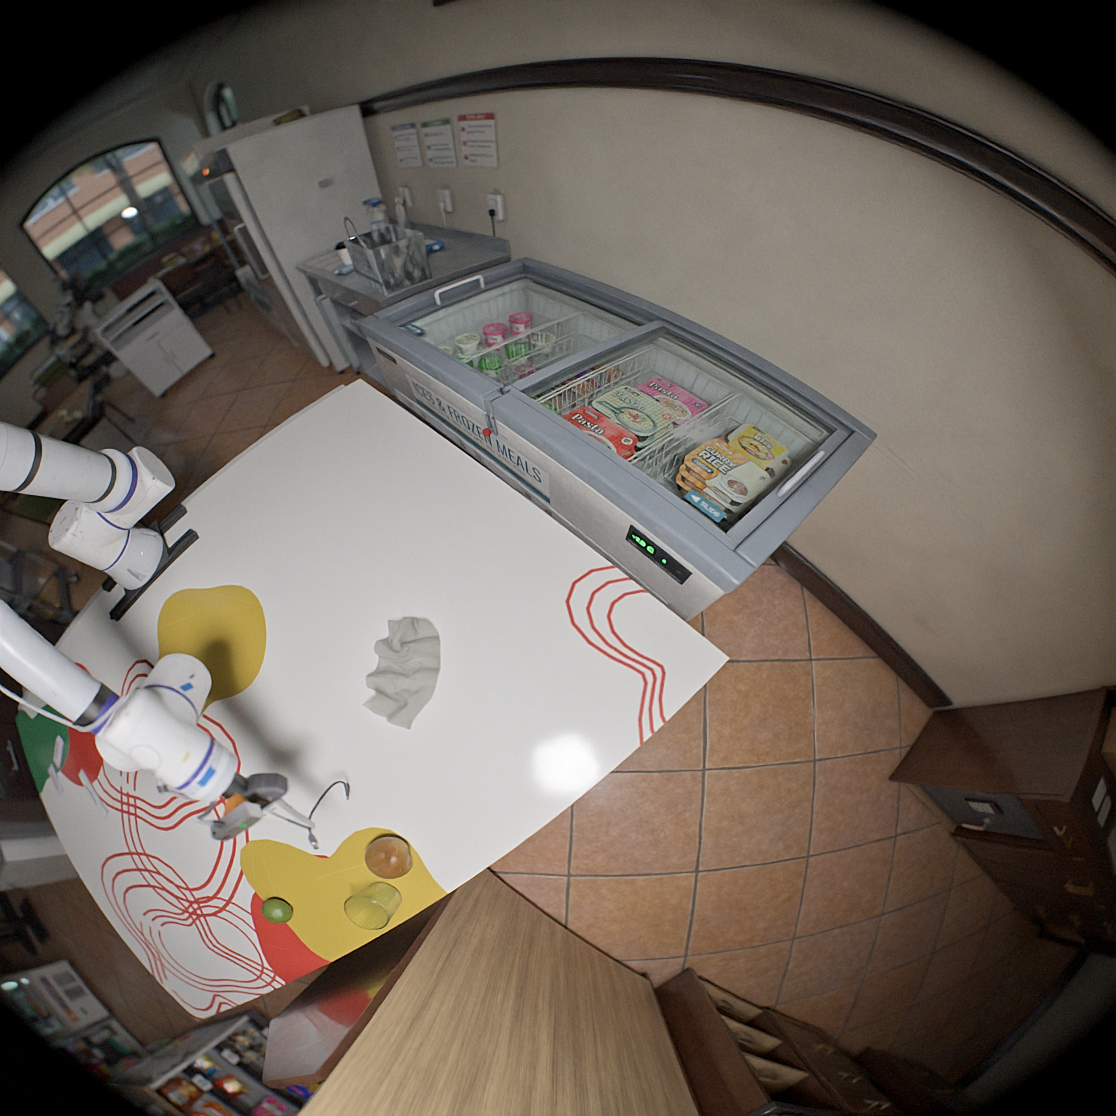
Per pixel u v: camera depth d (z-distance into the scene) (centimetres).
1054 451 48.8
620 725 72.7
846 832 120.4
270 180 79.9
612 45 26.6
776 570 161.5
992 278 35.3
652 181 66.4
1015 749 79.3
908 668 135.7
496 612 80.5
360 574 83.3
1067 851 48.8
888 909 103.2
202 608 79.9
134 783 62.0
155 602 80.2
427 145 84.3
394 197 124.0
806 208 51.1
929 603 110.2
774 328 86.2
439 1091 20.0
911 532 100.0
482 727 72.3
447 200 109.3
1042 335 35.3
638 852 121.8
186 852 57.2
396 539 86.4
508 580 83.0
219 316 262.9
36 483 32.5
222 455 187.4
